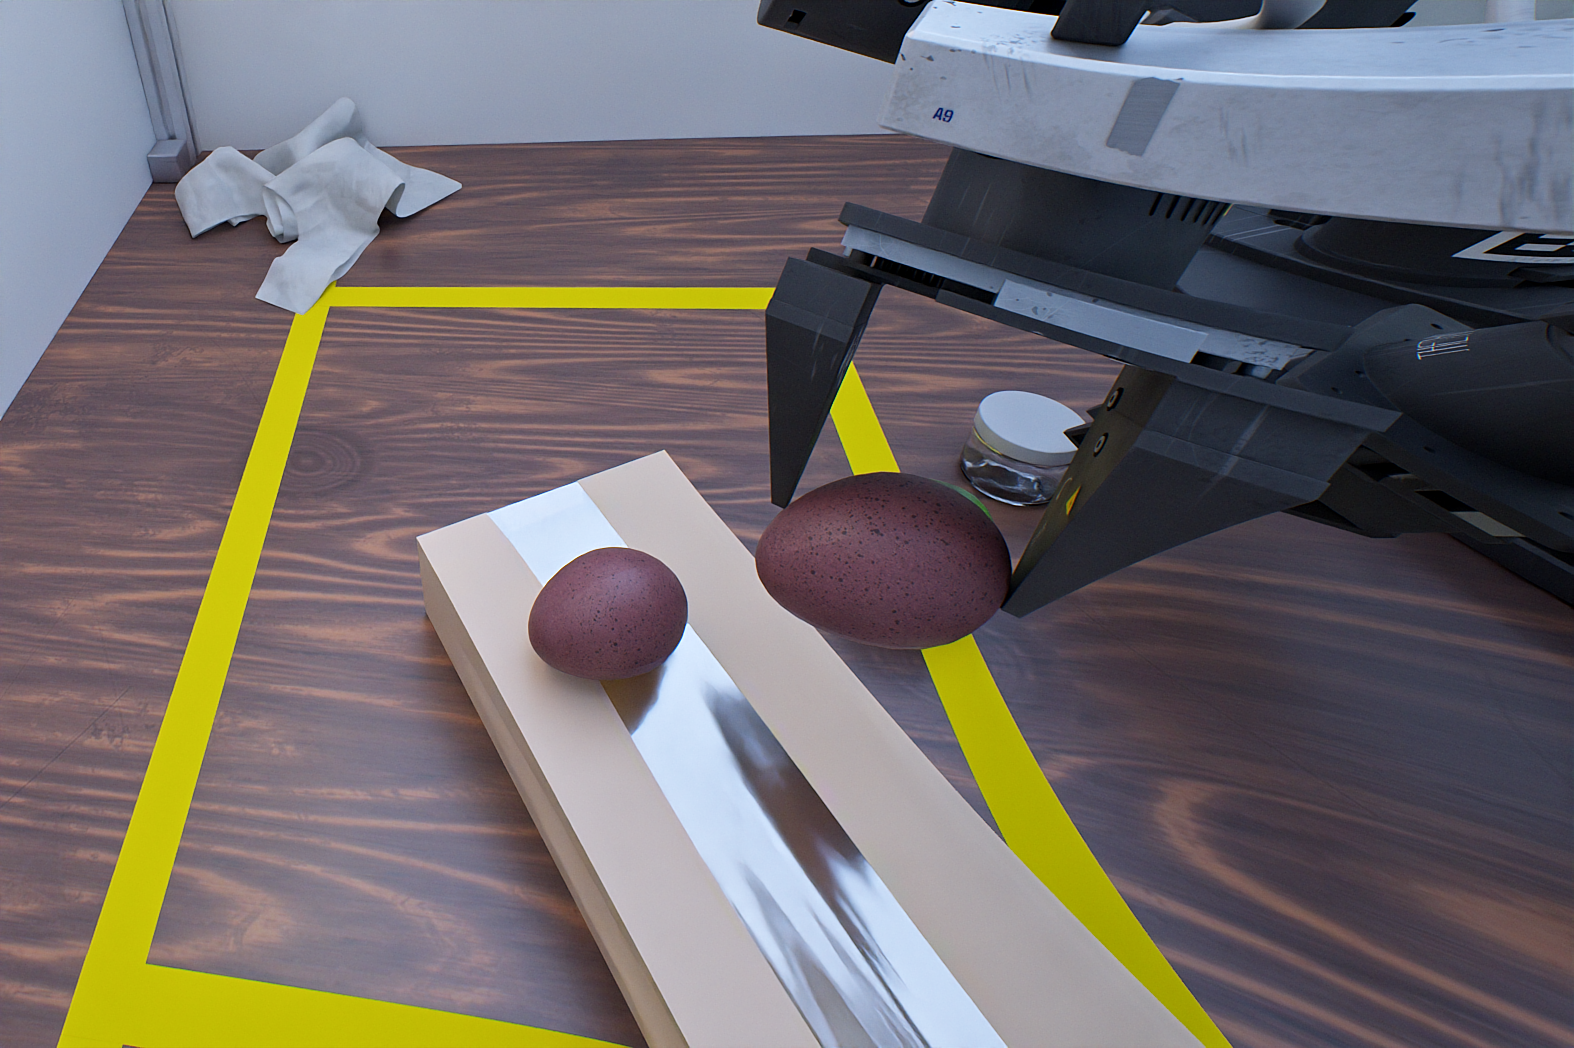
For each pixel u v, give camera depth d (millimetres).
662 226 896
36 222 828
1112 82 194
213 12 1034
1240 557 561
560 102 1028
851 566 306
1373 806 471
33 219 823
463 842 472
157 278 921
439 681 544
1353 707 502
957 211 280
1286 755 483
